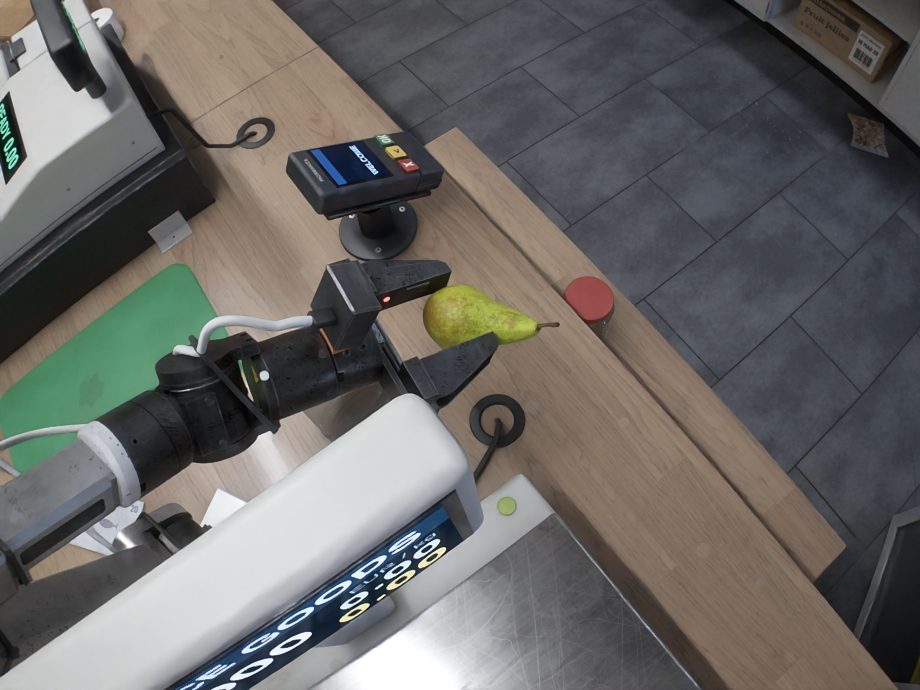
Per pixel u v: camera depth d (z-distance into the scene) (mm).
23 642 331
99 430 362
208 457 431
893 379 1634
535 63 2173
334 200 670
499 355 747
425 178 741
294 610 248
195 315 791
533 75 2148
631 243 1856
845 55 1971
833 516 1501
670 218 1883
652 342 973
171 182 784
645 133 2019
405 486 247
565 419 712
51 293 770
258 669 303
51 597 379
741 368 1682
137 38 1045
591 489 679
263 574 235
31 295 747
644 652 486
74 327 800
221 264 822
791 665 584
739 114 2039
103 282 825
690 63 2146
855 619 1387
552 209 1917
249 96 946
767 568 629
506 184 1105
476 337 524
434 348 755
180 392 413
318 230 832
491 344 524
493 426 714
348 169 691
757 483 875
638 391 719
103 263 801
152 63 1007
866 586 1417
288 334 470
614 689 476
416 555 311
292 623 262
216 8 1055
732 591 623
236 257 824
